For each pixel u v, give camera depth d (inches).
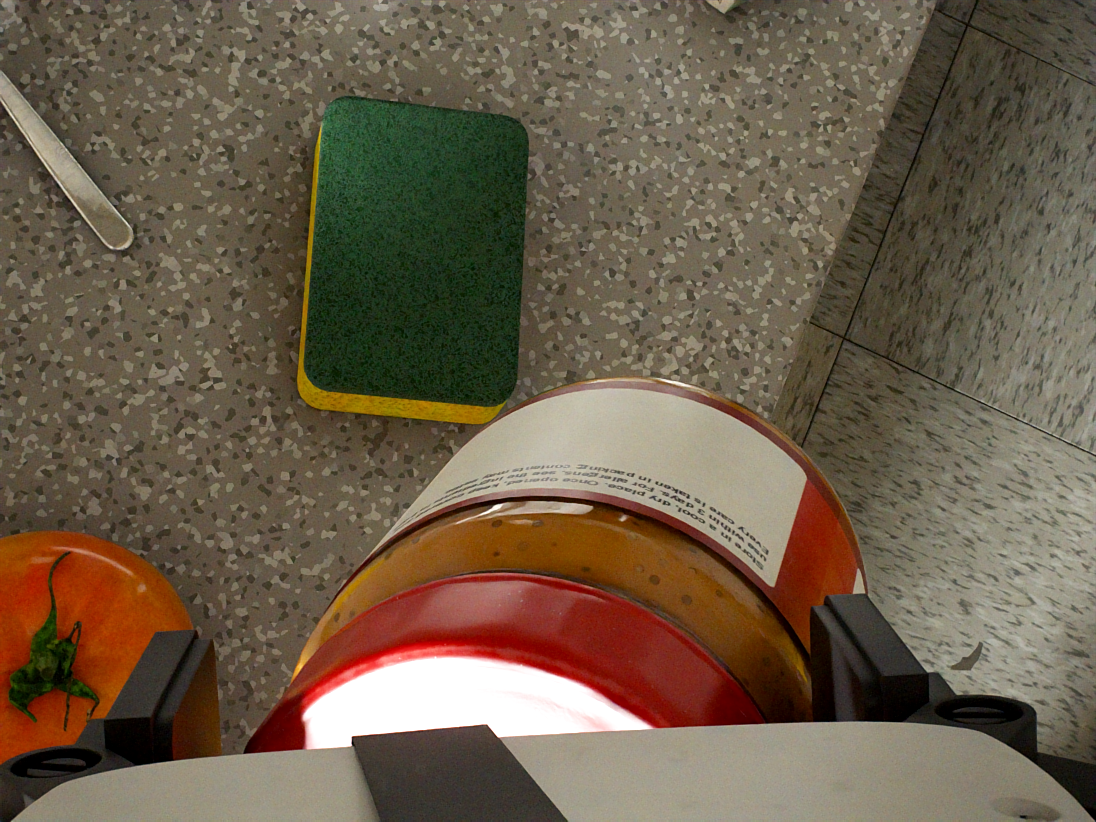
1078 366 65.89
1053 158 67.58
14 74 24.26
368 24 25.33
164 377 23.72
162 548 23.23
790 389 63.71
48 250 23.82
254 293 24.18
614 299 25.08
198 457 23.56
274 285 24.26
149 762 8.94
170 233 24.16
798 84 26.32
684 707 9.44
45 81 24.31
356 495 23.82
